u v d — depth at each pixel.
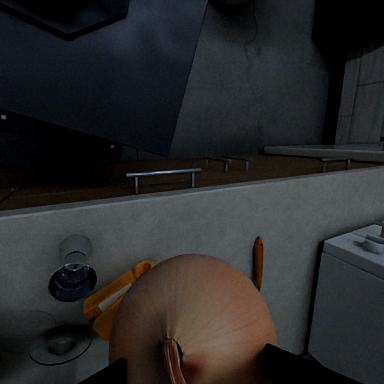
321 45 1.631
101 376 0.068
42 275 0.296
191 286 0.088
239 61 1.359
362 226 0.654
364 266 0.474
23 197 0.423
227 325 0.079
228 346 0.075
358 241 0.543
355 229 0.639
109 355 0.091
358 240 0.549
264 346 0.082
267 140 1.592
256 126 1.522
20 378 0.312
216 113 1.364
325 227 0.569
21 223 0.274
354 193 0.597
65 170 0.789
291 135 1.687
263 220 0.463
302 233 0.532
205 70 1.275
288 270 0.538
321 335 0.586
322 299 0.572
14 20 0.254
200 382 0.069
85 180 0.593
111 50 0.303
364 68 1.538
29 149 0.987
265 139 1.581
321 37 1.534
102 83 0.306
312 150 1.207
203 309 0.081
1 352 0.294
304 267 0.565
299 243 0.535
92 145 1.085
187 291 0.086
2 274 0.276
